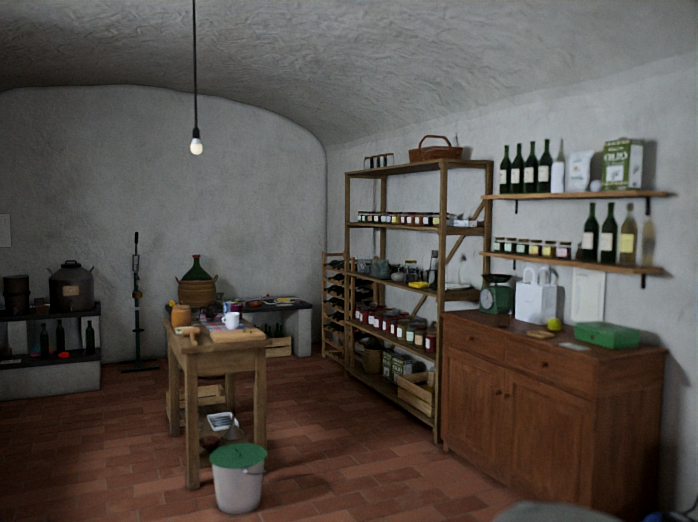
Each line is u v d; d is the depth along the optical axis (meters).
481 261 3.776
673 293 2.524
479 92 3.583
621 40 2.569
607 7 2.431
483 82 3.490
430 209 4.333
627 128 2.712
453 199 4.051
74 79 4.990
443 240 3.517
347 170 5.725
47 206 5.150
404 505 2.883
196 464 3.027
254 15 3.375
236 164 5.829
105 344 5.463
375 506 2.872
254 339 3.085
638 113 2.655
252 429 3.866
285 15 3.345
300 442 3.654
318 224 6.268
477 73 3.445
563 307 3.122
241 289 5.971
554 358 2.616
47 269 4.848
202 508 2.842
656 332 2.606
